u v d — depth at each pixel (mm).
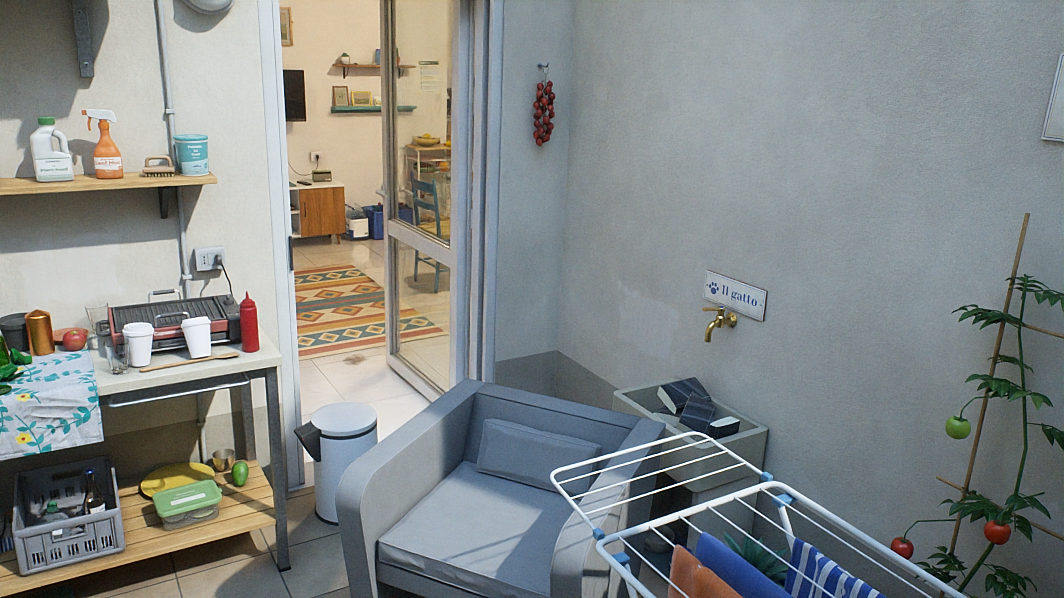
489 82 3415
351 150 7535
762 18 2614
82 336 2627
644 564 3067
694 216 3012
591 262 3636
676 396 2941
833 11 2381
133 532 2767
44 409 2335
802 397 2673
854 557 2572
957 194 2127
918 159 2209
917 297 2265
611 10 3281
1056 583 2034
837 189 2449
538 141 3511
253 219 3045
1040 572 2066
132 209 2820
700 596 1597
